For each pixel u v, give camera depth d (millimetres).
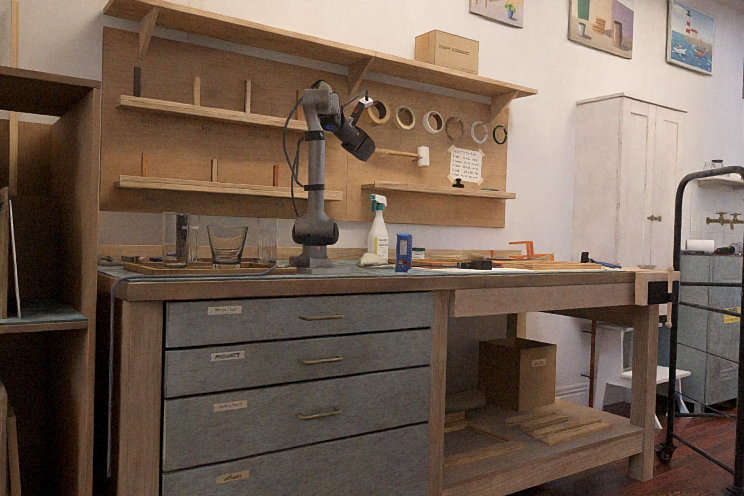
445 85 2809
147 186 2002
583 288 2168
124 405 1348
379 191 2635
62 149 1721
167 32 2121
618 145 3191
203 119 2180
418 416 1764
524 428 2385
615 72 3606
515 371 2672
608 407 3571
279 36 2171
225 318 1421
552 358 2793
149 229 2107
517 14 3085
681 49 3954
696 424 3288
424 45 2640
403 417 1732
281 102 2358
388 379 1698
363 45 2586
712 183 4294
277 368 1501
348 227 2572
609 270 2298
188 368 1374
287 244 2411
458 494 1903
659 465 2668
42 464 1908
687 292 3531
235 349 1437
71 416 1543
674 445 2706
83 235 1445
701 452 2465
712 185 4295
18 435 1868
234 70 2245
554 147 3313
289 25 2386
